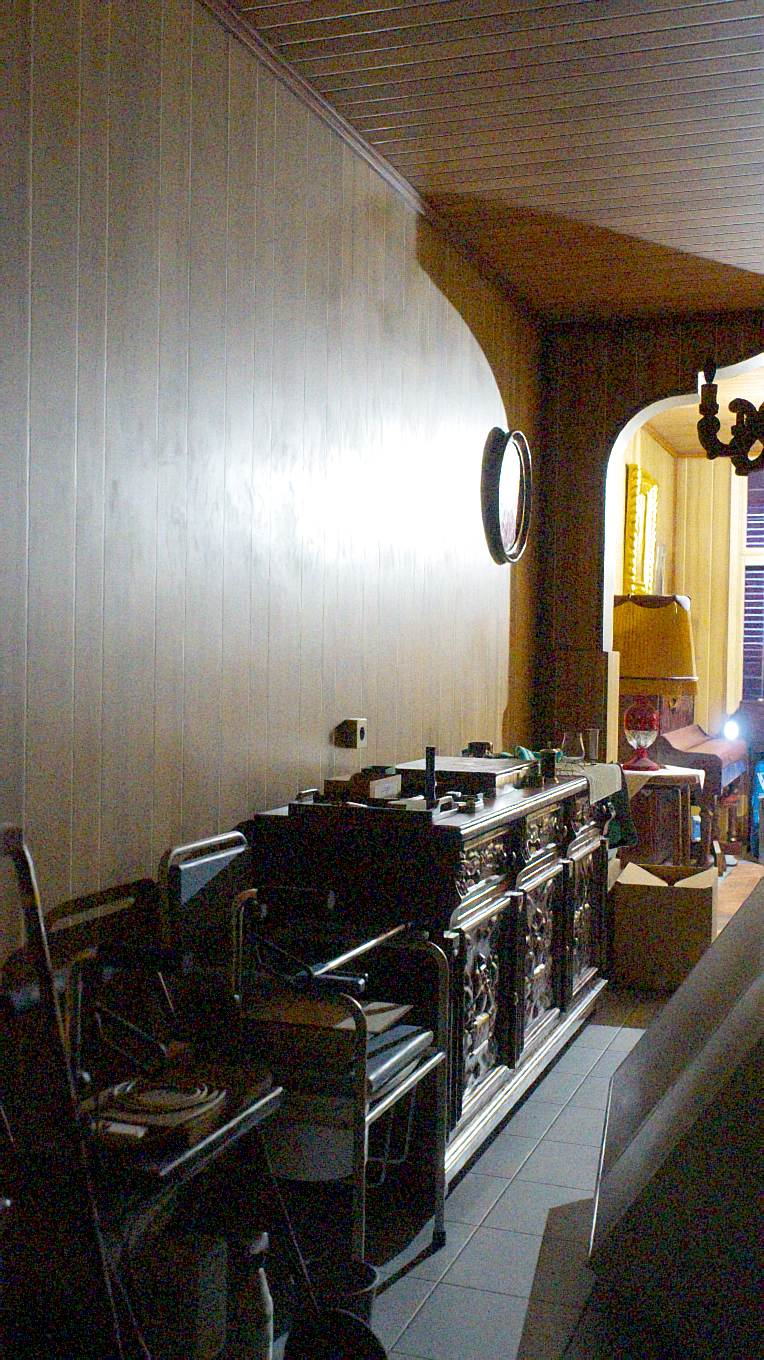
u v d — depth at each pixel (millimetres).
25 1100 2490
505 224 4627
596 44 3258
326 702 3787
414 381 4424
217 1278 2564
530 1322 2711
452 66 3392
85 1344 2487
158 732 2914
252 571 3327
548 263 5079
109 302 2695
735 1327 2464
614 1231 2504
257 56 3274
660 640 6568
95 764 2684
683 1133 2489
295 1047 2723
